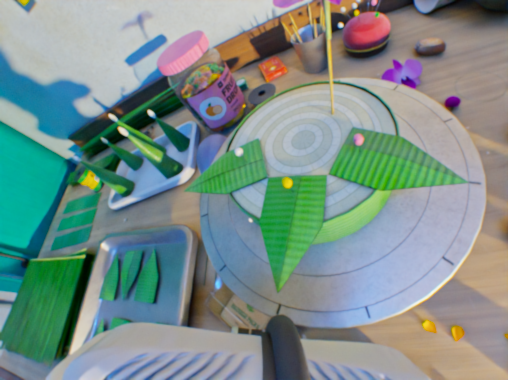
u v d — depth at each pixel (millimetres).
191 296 291
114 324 317
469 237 141
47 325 358
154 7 390
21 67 471
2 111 581
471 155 162
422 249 151
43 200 675
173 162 395
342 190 154
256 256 206
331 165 166
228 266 213
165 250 346
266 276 193
